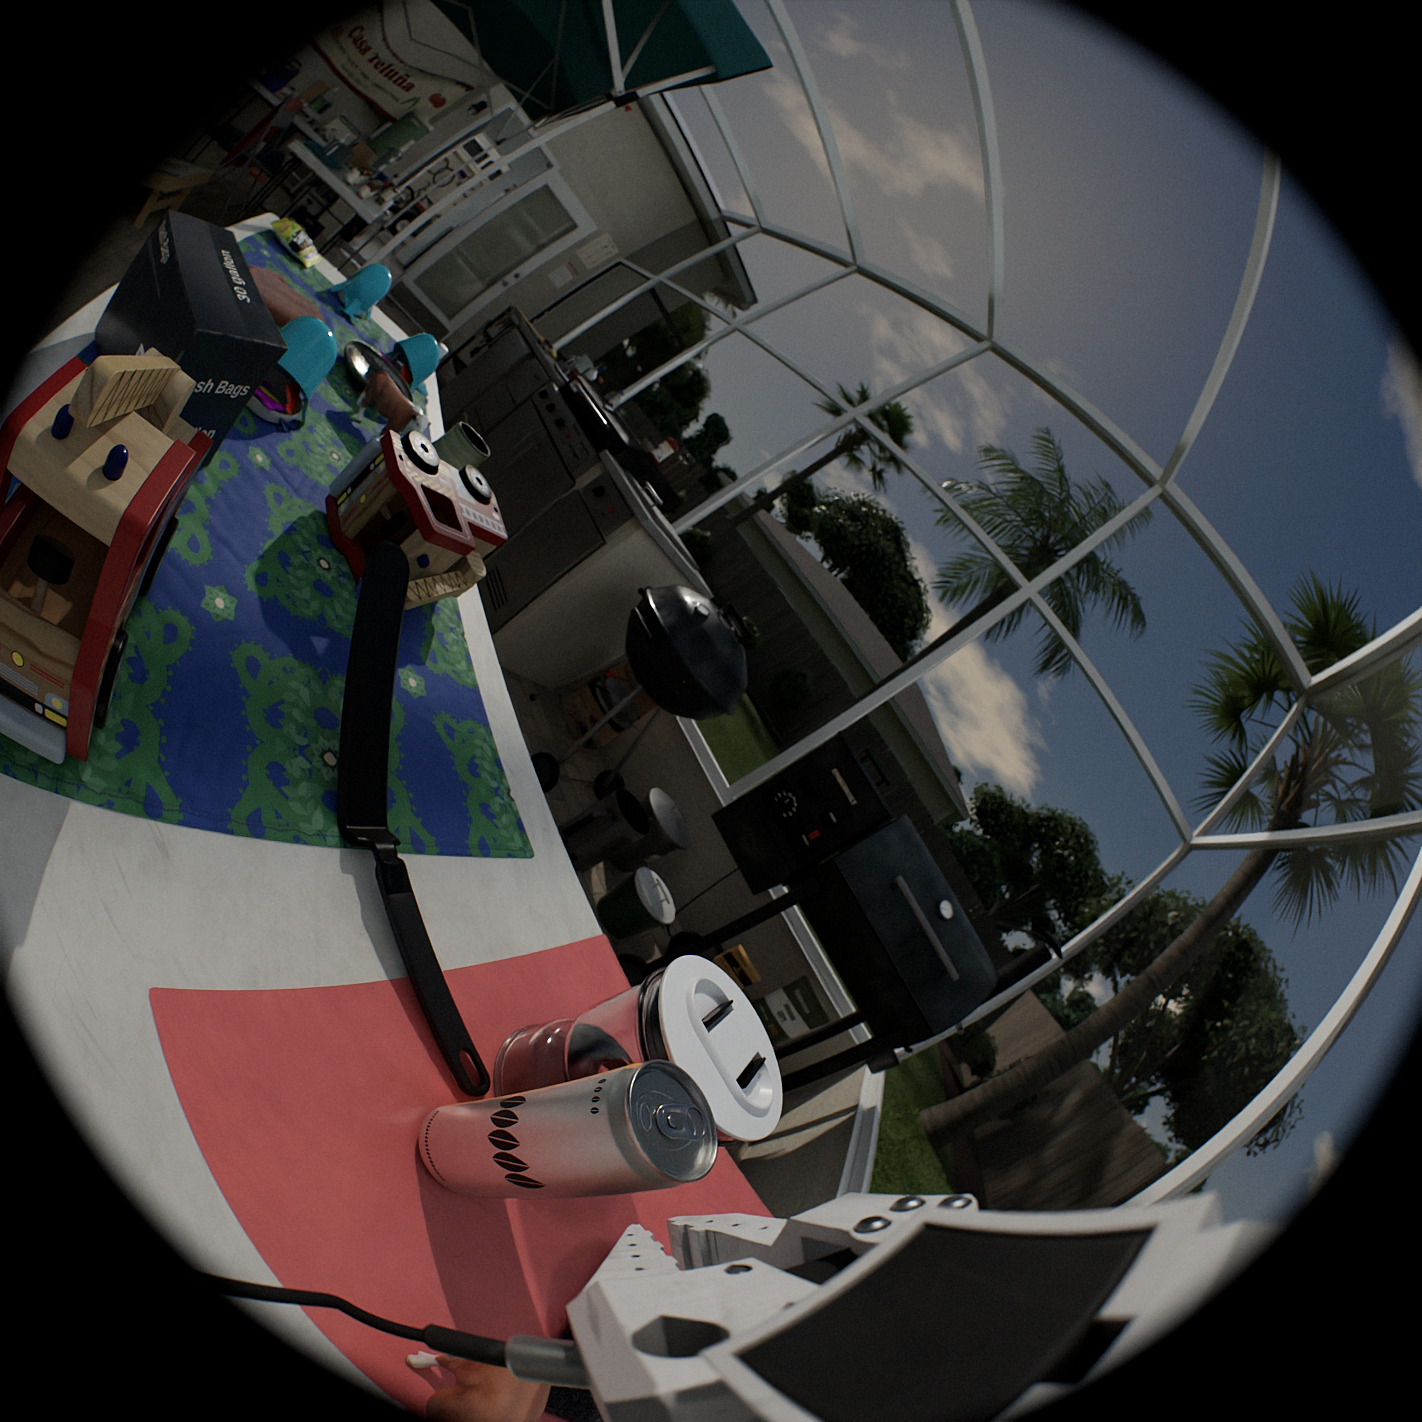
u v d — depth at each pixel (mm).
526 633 2015
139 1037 62
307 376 320
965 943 1255
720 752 4871
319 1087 136
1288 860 2918
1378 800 1501
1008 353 2310
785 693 9904
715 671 1754
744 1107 209
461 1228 131
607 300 4505
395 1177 130
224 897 152
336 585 359
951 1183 2592
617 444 2076
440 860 324
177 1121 52
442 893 307
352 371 497
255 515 281
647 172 3232
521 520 2085
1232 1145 230
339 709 304
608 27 428
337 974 193
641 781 2378
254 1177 66
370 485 363
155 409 96
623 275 4300
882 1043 1186
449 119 1795
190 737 171
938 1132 2927
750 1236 66
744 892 2087
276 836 204
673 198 3627
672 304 4895
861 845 1366
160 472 92
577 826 1589
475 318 3938
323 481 393
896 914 1279
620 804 1843
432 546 392
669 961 1456
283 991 155
